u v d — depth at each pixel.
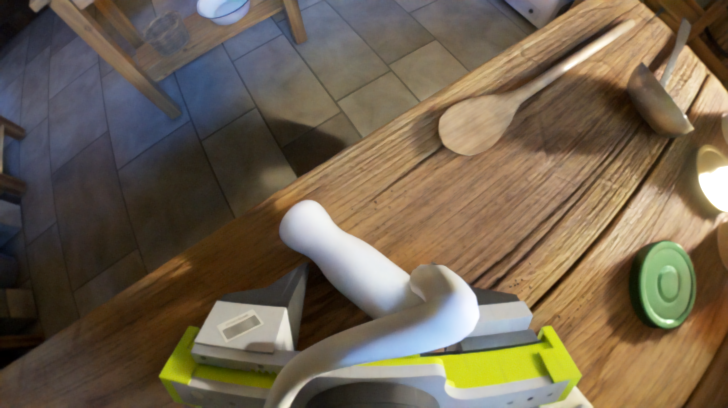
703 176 0.211
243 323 0.124
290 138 1.236
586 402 0.149
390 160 0.246
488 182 0.235
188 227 1.102
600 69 0.277
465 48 1.388
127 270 1.033
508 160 0.242
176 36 1.133
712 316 0.169
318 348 0.059
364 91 1.310
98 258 1.050
